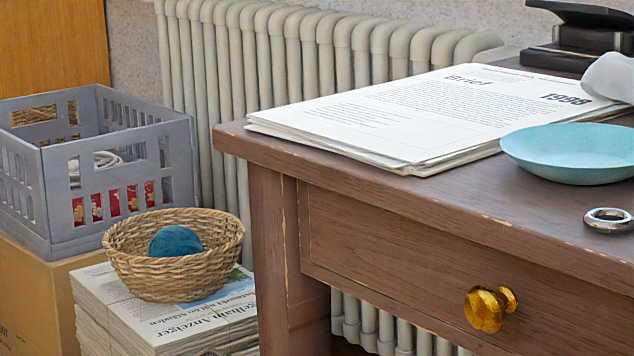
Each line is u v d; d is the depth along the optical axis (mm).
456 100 910
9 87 2375
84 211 1700
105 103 2088
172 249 1514
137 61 2445
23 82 2394
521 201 678
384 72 1578
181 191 1805
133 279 1480
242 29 1846
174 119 1838
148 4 2351
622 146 755
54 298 1675
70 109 2438
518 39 1491
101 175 1704
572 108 865
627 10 1335
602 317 641
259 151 850
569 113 849
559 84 955
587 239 607
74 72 2473
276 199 885
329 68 1685
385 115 868
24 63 2388
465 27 1571
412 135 803
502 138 751
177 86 2090
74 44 2460
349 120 857
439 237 748
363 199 751
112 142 1706
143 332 1415
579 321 657
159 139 1905
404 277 788
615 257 580
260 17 1804
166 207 1792
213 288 1512
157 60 2366
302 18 1740
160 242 1527
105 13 2533
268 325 936
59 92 2052
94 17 2482
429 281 766
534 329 689
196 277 1470
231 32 1886
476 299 684
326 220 856
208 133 2046
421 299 777
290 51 1751
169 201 1908
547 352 684
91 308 1581
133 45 2446
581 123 782
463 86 963
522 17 1478
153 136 1751
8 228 1808
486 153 777
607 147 762
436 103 902
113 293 1549
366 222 814
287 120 866
